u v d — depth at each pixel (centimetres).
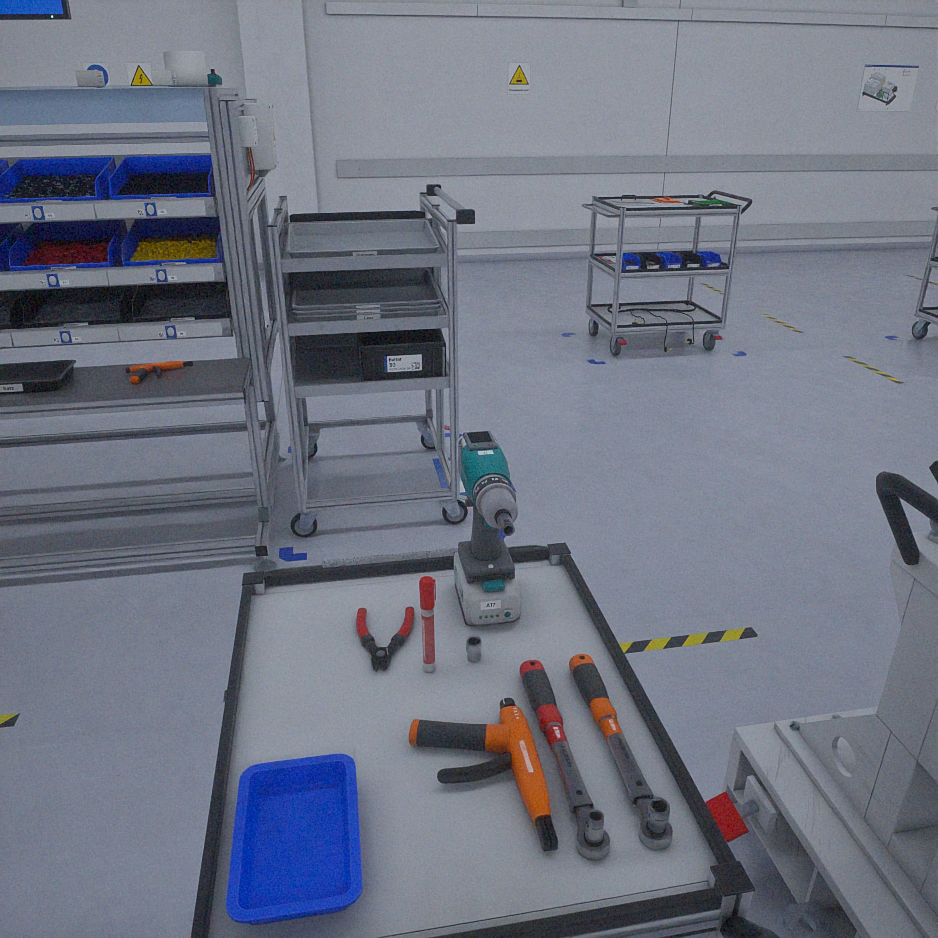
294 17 624.3
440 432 328.4
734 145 775.2
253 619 110.7
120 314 254.2
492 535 108.1
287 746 89.1
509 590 107.5
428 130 719.7
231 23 656.2
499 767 84.2
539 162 747.4
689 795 80.9
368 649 103.6
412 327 267.7
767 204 807.0
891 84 776.3
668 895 72.3
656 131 756.2
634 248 801.9
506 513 96.1
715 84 747.2
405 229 287.3
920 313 525.6
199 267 245.8
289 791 82.9
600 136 749.0
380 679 99.4
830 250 840.9
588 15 697.5
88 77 235.0
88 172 259.6
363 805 81.7
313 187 681.1
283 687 98.0
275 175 671.5
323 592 116.7
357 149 715.9
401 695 96.7
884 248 851.2
